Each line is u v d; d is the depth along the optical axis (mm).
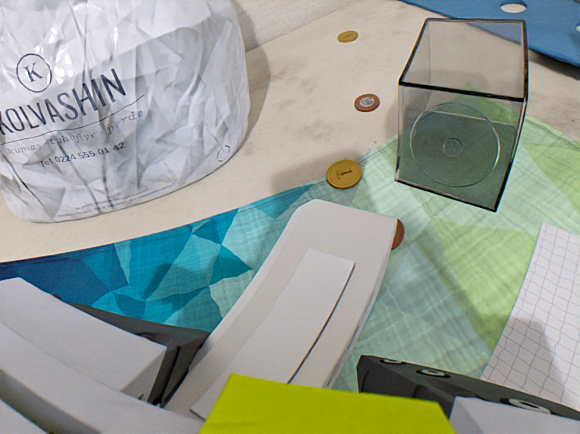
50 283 210
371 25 292
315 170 188
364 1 345
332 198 157
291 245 90
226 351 66
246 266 152
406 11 265
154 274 182
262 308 74
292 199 177
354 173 159
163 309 152
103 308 171
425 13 237
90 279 200
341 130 203
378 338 65
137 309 160
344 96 232
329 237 83
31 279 220
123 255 210
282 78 314
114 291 182
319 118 230
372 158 160
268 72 340
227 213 199
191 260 178
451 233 76
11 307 56
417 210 104
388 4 302
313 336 54
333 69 274
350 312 54
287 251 89
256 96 312
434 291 61
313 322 58
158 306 156
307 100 260
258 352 60
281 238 98
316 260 77
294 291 72
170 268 180
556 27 77
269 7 407
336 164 176
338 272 68
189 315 140
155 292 167
